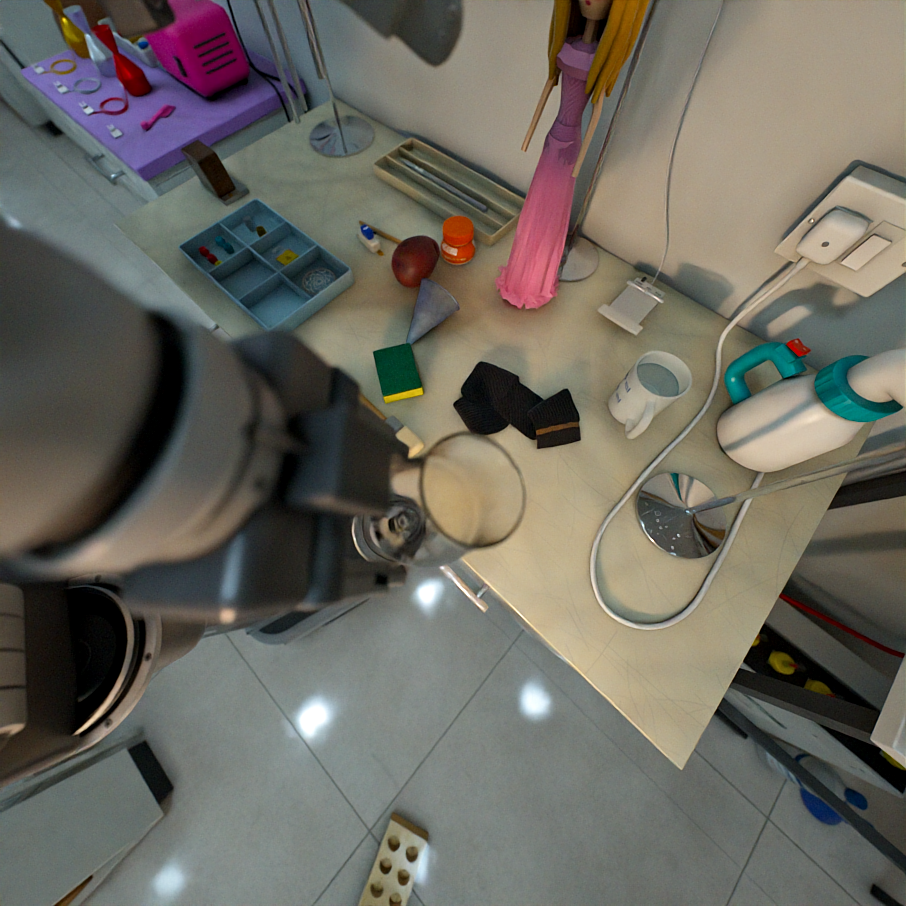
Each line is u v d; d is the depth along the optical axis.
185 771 1.032
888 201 0.336
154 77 0.842
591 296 0.566
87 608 0.286
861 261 0.371
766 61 0.350
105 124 0.774
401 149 0.688
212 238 0.620
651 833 0.959
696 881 0.923
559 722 1.055
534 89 0.509
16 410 0.050
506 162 0.618
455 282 0.584
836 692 0.732
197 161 0.606
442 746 1.040
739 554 0.418
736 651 0.382
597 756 1.023
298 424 0.112
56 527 0.069
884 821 0.958
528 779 1.007
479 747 1.037
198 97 0.805
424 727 1.058
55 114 1.849
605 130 0.484
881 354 0.318
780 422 0.384
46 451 0.055
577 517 0.438
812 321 0.473
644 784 0.997
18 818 0.736
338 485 0.101
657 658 0.381
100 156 0.895
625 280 0.577
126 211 1.943
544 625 0.395
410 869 0.918
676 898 0.912
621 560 0.418
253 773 1.026
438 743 1.043
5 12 1.206
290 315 0.531
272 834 0.976
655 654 0.382
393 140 0.729
